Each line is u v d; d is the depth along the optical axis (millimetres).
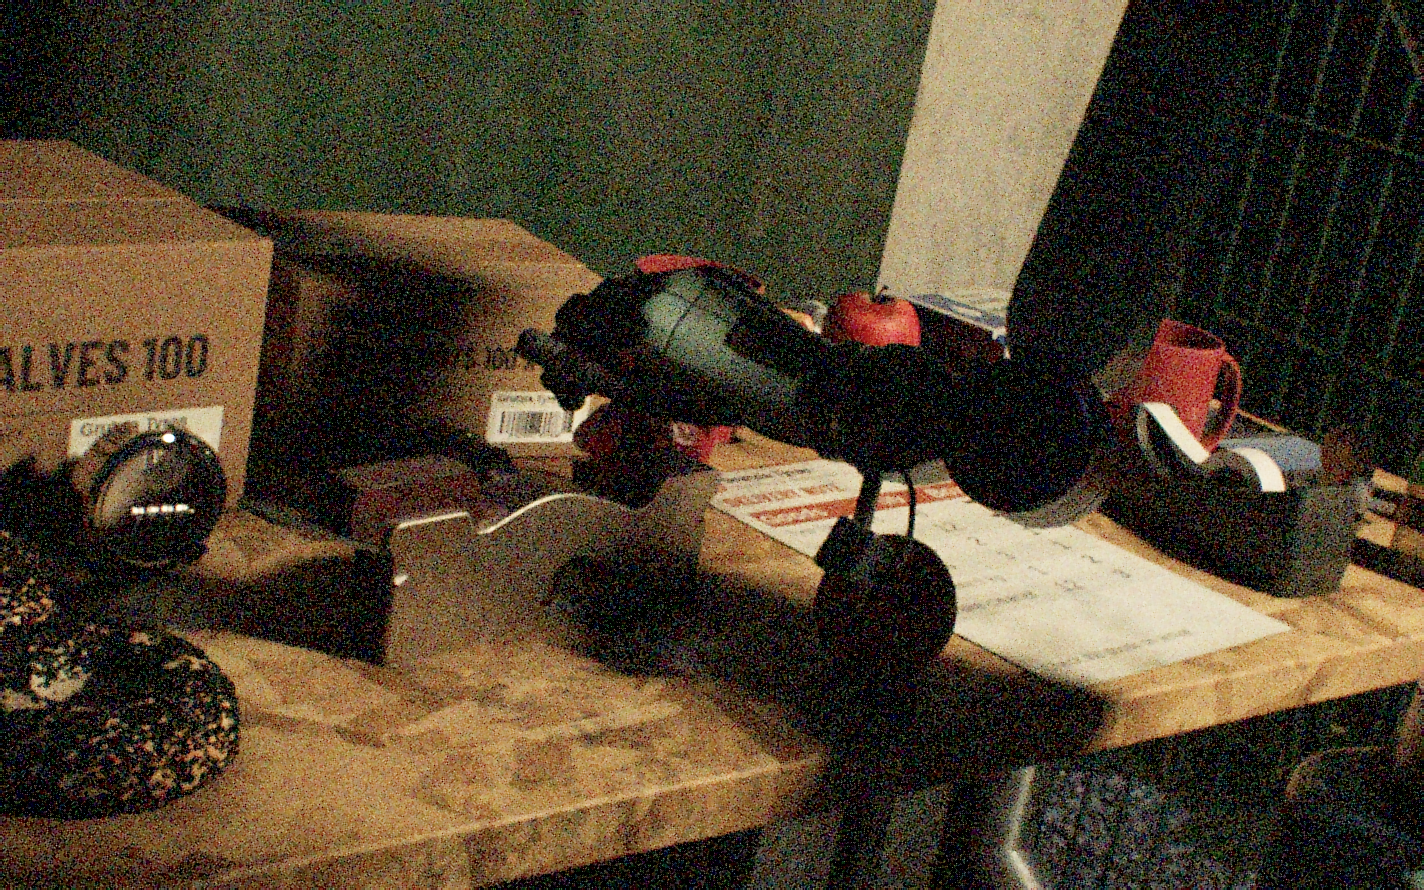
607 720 934
